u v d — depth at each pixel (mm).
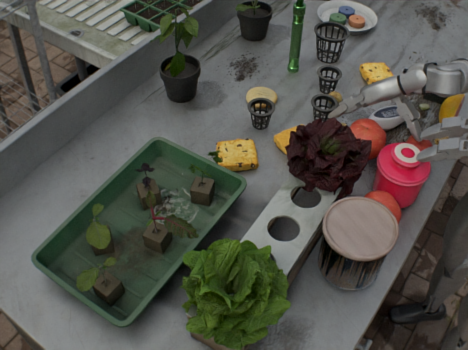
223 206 900
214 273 679
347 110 1033
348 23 1430
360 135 1011
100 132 1071
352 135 905
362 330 792
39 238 868
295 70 1250
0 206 909
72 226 858
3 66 2579
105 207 924
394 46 1375
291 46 1207
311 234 821
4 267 816
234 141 1049
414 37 1417
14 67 2575
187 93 1134
